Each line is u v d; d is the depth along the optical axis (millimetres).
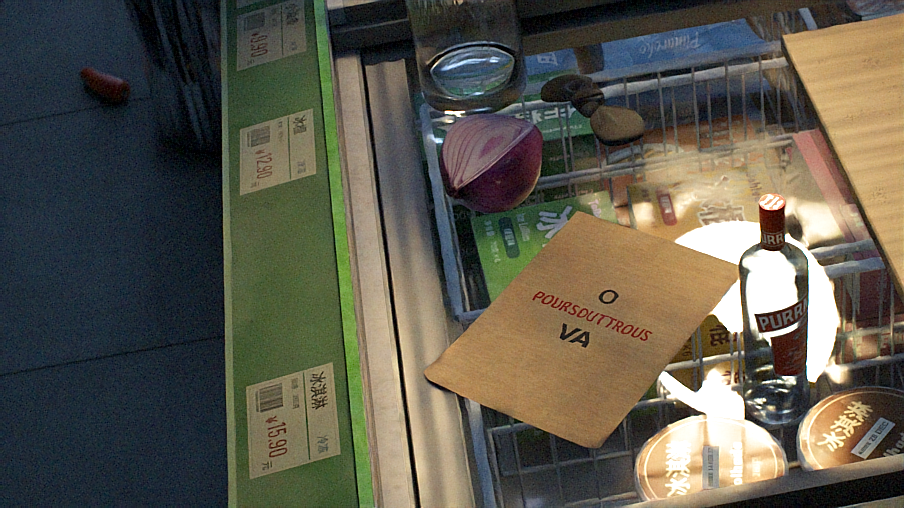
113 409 2356
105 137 2830
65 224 2673
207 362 2401
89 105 2905
